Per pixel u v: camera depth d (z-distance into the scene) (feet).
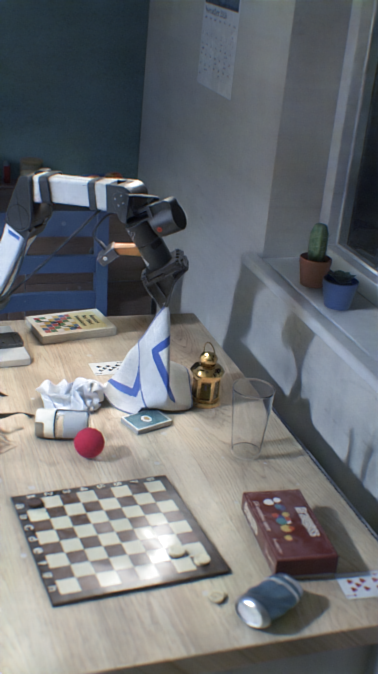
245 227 8.520
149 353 6.646
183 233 10.208
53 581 4.880
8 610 4.687
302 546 5.161
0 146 11.130
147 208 6.209
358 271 7.585
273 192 7.955
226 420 6.690
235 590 4.990
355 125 7.730
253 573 5.135
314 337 7.288
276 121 7.774
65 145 11.372
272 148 7.876
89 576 4.943
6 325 7.838
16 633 4.544
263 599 4.735
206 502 5.721
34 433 6.279
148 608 4.796
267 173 7.998
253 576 5.111
